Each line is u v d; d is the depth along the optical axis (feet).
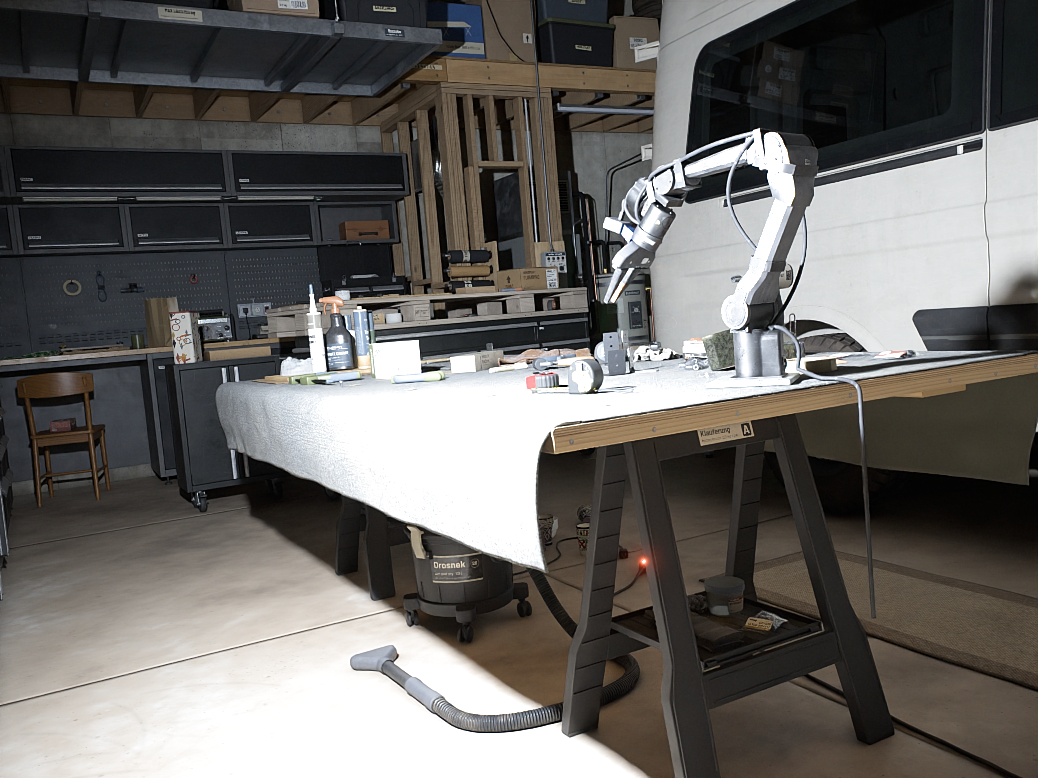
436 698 7.285
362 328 10.687
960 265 10.450
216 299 22.482
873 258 11.491
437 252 22.616
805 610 8.927
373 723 7.234
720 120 28.993
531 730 6.877
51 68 16.973
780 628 6.412
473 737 6.844
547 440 4.273
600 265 28.098
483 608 9.010
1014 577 9.497
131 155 19.940
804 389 5.016
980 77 10.070
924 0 17.018
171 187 20.250
